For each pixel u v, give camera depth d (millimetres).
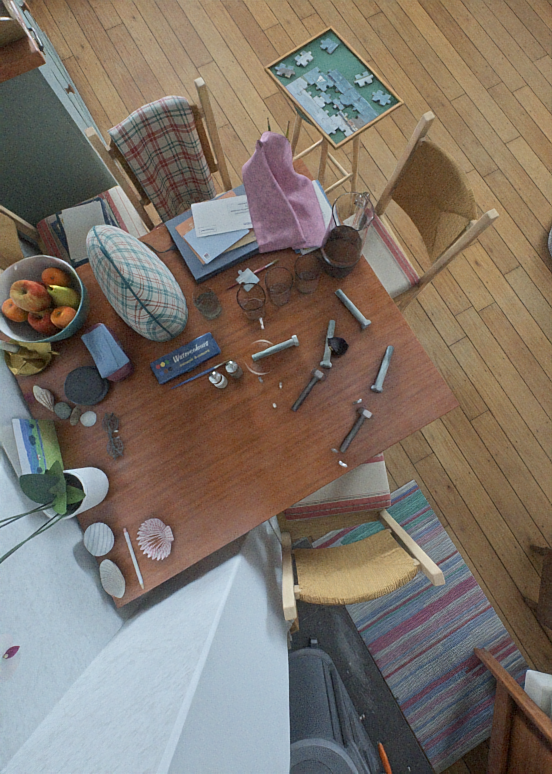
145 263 734
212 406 834
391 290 1157
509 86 1883
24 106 932
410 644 1411
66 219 1120
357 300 884
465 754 1355
